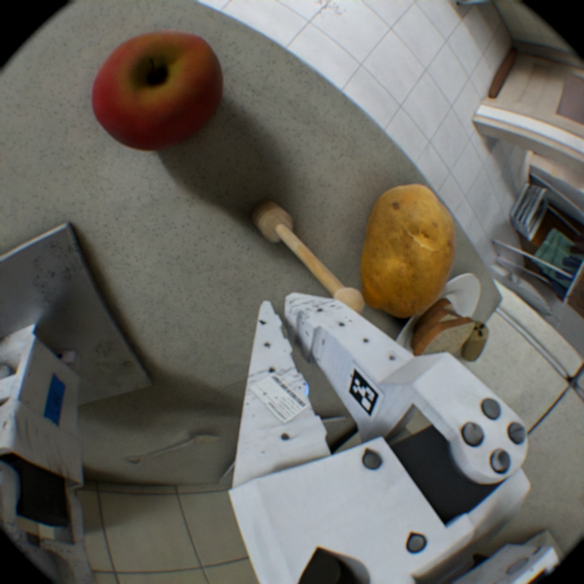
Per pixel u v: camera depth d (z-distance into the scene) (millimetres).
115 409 228
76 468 92
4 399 91
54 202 112
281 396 65
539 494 311
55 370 119
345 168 186
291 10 613
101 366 184
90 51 70
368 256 205
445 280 192
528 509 313
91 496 273
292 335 102
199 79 76
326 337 87
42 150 90
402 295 199
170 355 220
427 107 1086
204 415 290
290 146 161
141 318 187
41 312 135
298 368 306
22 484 52
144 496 339
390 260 188
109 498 293
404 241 177
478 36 823
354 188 199
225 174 156
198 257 181
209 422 303
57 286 134
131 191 135
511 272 1836
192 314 206
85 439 234
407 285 190
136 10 65
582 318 2158
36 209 107
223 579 268
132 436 263
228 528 371
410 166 206
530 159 1709
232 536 359
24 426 72
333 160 178
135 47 56
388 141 184
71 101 84
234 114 134
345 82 892
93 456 258
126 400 227
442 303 333
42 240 113
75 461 94
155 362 217
